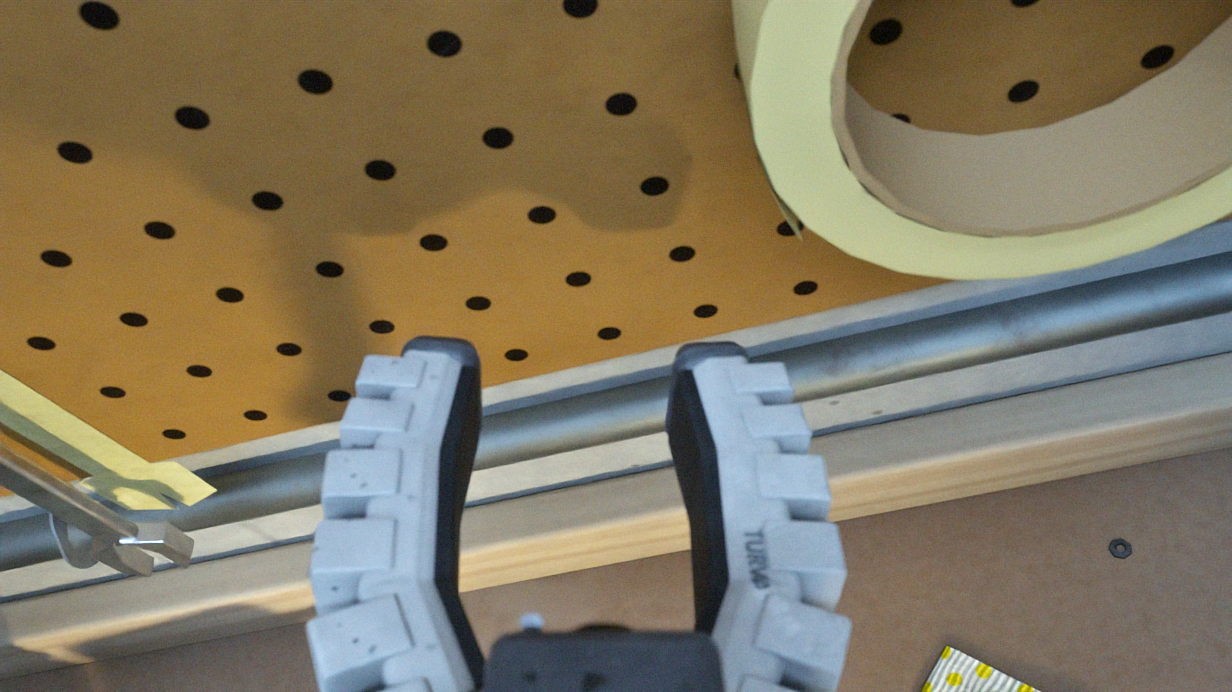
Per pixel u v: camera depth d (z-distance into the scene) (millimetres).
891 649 373
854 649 377
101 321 250
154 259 232
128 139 202
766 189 231
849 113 182
